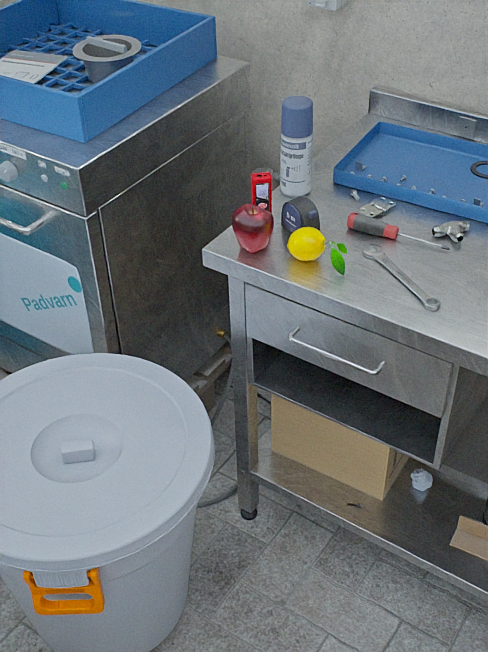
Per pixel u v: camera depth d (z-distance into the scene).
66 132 1.683
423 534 1.843
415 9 1.832
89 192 1.650
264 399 2.435
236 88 1.961
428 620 1.900
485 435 2.026
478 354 1.335
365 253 1.543
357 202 1.693
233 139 2.029
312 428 1.905
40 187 1.700
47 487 1.548
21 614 1.937
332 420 1.688
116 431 1.664
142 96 1.788
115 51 1.921
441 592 1.954
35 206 1.748
